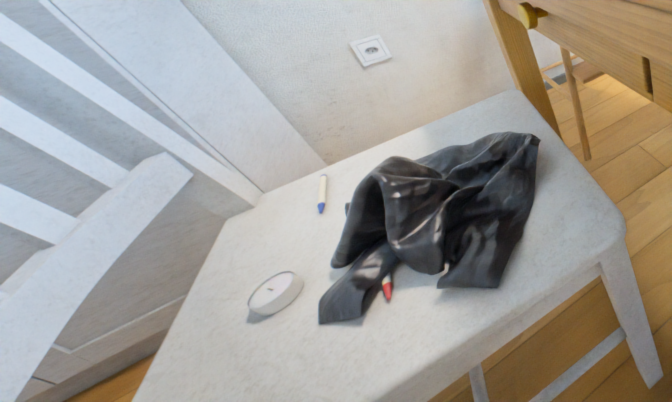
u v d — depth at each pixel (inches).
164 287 28.70
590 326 27.40
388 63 45.38
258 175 30.99
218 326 13.14
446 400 24.64
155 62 26.08
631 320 18.00
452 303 12.58
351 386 10.77
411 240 13.33
